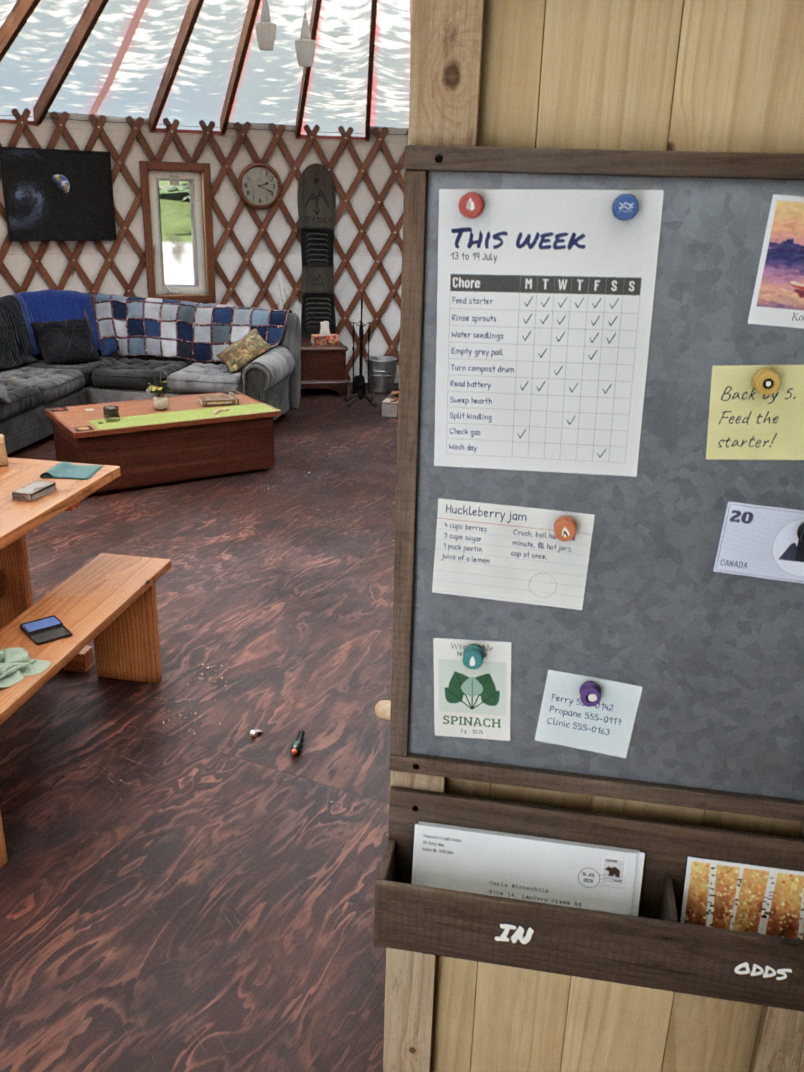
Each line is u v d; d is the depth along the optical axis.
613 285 0.817
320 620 4.063
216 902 2.449
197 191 8.201
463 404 0.875
